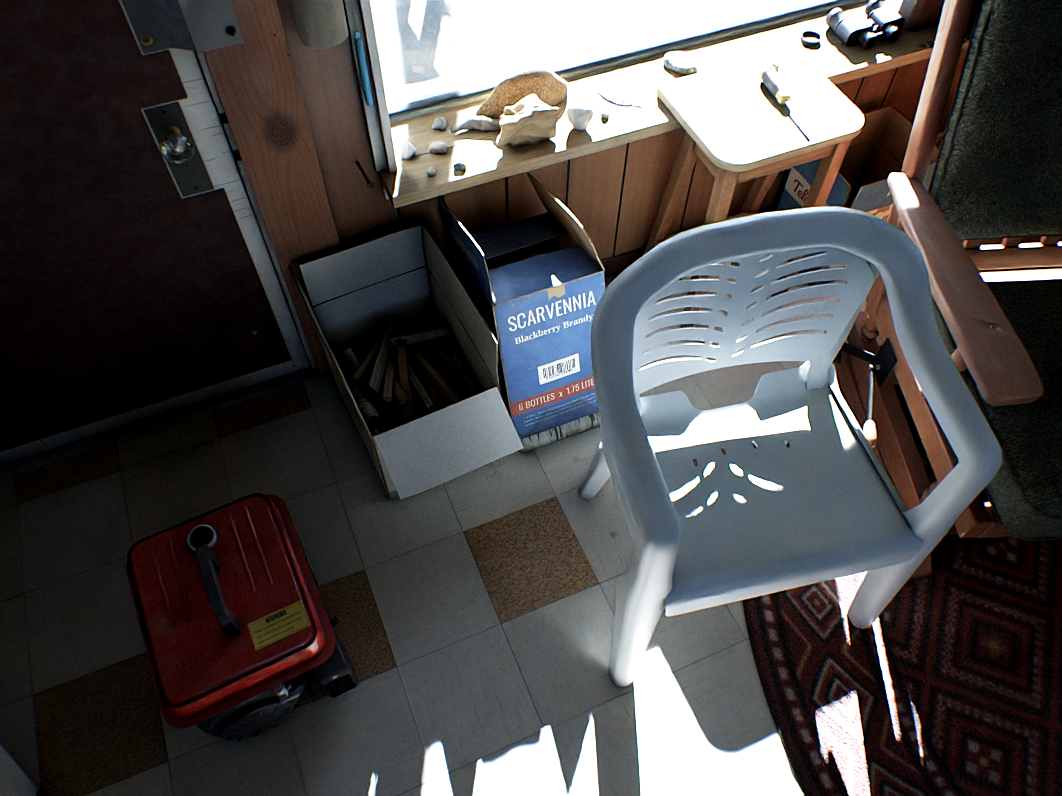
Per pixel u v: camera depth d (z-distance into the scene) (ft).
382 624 5.585
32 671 5.394
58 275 5.095
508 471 6.257
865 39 6.118
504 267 5.584
